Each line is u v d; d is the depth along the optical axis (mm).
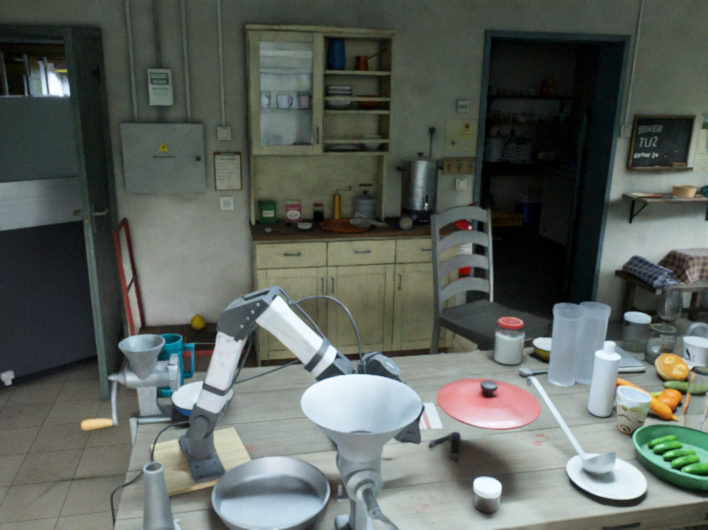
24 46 4795
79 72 2972
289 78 3690
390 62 3558
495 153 7094
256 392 1801
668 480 1402
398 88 3850
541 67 7570
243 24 3567
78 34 2985
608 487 1375
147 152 3561
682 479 1376
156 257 3833
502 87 7539
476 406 1372
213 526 1243
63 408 3280
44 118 4404
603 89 4309
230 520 1205
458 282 3527
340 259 3600
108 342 3404
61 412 3239
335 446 1530
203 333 3769
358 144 3675
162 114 3573
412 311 3796
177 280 3900
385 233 3599
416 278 3740
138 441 1538
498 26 3871
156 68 3537
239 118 3706
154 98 3528
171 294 3917
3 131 4365
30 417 3185
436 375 1923
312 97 3650
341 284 3652
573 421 1665
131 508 1292
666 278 4121
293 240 3529
